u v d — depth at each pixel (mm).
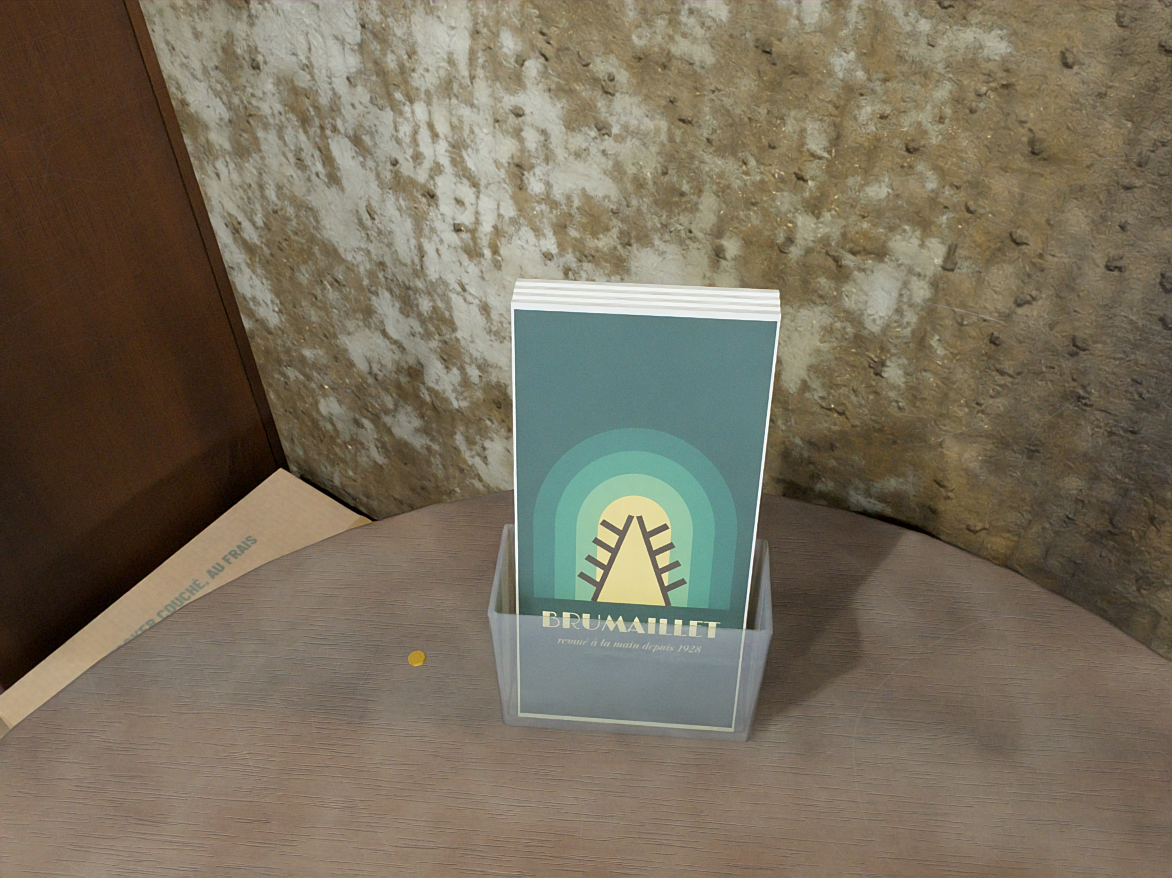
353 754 474
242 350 983
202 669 507
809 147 505
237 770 469
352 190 743
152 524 978
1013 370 512
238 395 1003
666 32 512
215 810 456
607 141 577
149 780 466
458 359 797
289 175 777
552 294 390
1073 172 438
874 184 496
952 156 465
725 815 453
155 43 771
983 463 557
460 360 796
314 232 805
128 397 892
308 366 948
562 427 408
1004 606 530
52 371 818
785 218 538
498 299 720
